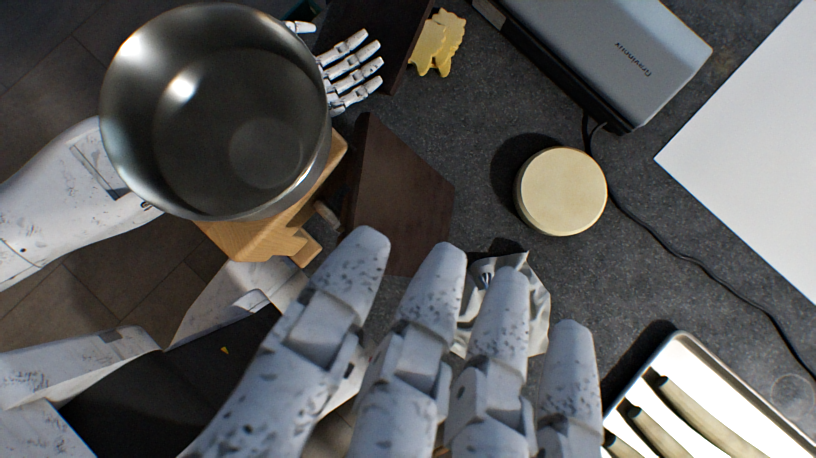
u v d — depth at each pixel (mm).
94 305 1482
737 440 566
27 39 1552
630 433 595
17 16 1558
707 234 621
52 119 1531
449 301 94
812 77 642
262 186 357
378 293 604
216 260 1503
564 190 589
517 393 89
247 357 675
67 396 384
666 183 626
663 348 589
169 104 310
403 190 442
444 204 576
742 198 625
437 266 100
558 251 614
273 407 57
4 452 281
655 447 575
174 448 418
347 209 357
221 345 639
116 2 1570
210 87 326
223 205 316
